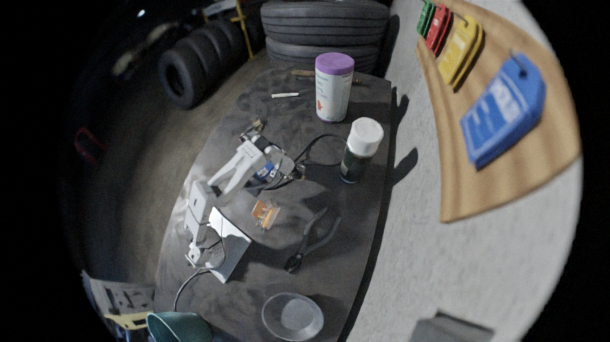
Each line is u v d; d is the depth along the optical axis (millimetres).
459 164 158
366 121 293
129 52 5883
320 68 362
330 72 358
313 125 538
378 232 459
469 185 131
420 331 79
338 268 358
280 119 552
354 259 367
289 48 854
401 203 362
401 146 472
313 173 465
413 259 222
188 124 1738
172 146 1594
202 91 1704
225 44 1605
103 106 3123
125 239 993
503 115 66
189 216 244
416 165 333
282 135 522
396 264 272
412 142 385
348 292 330
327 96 434
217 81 2125
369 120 293
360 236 391
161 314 148
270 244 383
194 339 155
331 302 319
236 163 278
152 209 1232
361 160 328
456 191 154
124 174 1424
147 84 2819
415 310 145
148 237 1083
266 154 287
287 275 350
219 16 4828
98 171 1464
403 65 587
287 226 404
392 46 951
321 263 364
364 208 422
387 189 508
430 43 214
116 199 1223
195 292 302
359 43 806
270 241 387
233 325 271
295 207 425
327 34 713
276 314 291
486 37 73
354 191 442
